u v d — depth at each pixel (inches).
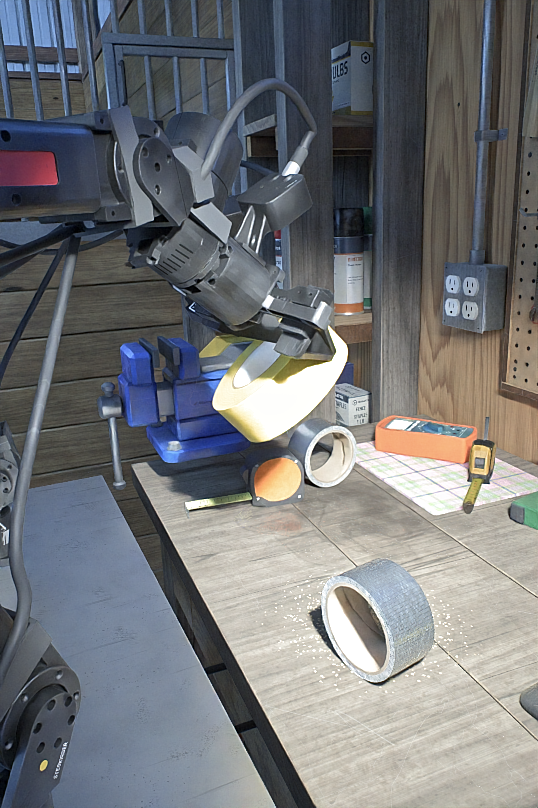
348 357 62.77
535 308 37.69
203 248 18.53
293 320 20.31
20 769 14.15
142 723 20.23
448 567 29.44
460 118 43.23
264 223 20.37
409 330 50.49
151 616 25.61
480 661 23.34
